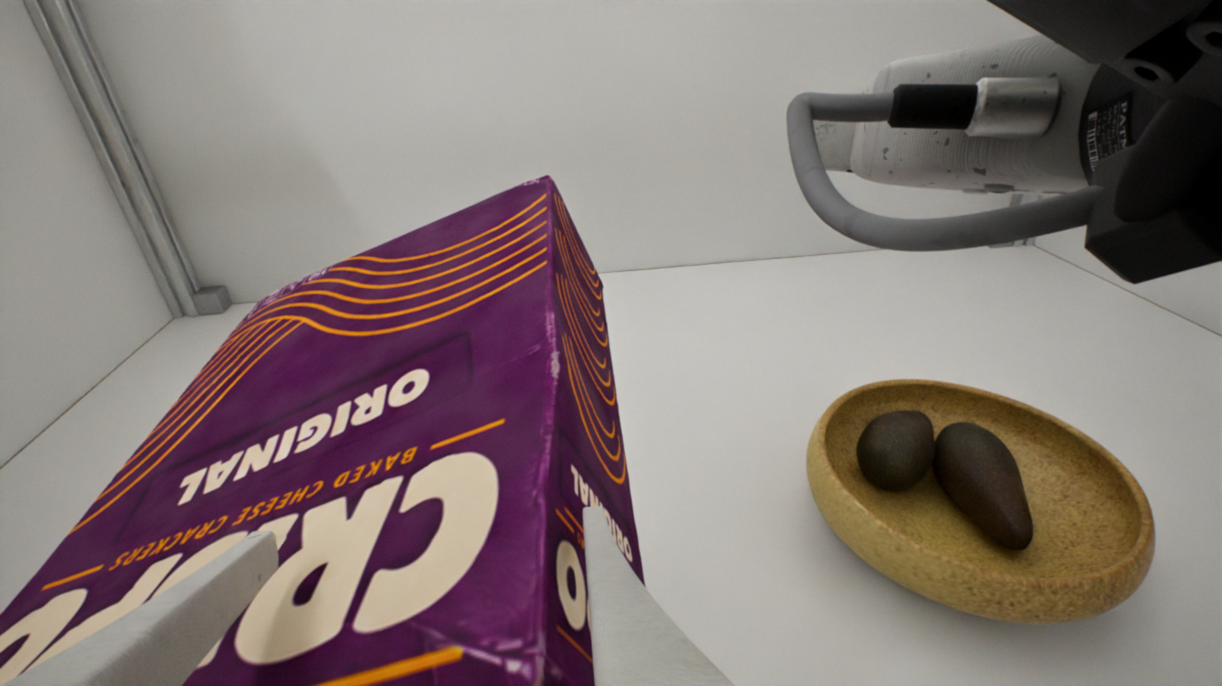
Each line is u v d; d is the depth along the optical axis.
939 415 0.589
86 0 0.774
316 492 0.139
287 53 0.826
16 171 0.706
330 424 0.165
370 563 0.108
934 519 0.512
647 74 0.883
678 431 0.649
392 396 0.163
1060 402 0.660
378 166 0.913
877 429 0.521
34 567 0.529
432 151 0.910
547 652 0.087
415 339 0.180
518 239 0.207
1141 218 0.079
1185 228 0.076
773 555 0.500
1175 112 0.067
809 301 0.904
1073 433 0.506
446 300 0.189
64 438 0.695
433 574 0.101
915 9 0.873
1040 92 0.111
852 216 0.106
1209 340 0.754
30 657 0.126
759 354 0.779
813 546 0.506
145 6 0.783
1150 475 0.558
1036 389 0.683
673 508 0.552
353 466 0.143
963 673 0.407
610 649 0.066
